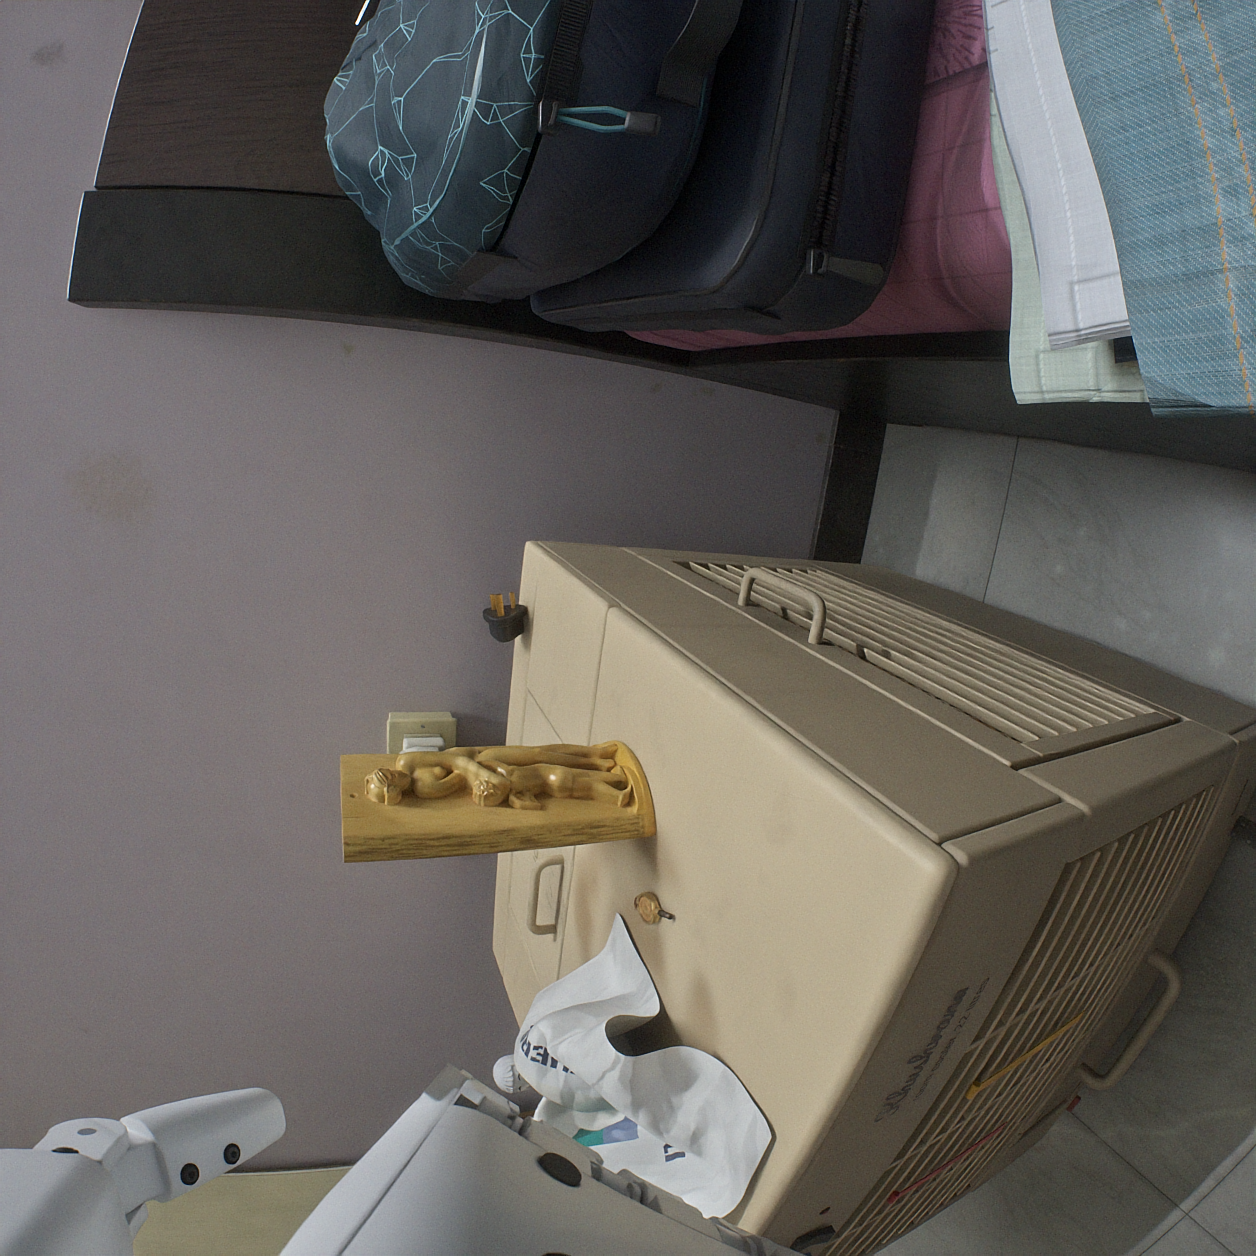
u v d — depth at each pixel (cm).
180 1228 68.7
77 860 64.1
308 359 62.2
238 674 68.0
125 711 63.2
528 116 21.6
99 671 60.9
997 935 22.5
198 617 64.5
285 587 67.8
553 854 54.6
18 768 58.6
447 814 33.5
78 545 56.8
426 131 25.3
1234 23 8.1
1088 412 42.6
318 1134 90.9
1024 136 16.3
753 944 27.6
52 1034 66.4
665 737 36.4
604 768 40.4
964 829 21.2
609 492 80.2
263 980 79.0
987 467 76.6
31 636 56.5
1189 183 11.0
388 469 69.0
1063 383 19.9
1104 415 41.8
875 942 20.9
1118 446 55.2
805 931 24.5
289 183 50.0
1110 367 18.1
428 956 88.9
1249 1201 31.8
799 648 41.0
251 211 48.7
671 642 38.8
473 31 20.9
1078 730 32.3
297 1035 83.7
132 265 46.3
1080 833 23.4
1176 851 33.1
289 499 65.5
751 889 28.1
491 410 71.7
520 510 76.4
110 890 66.8
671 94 22.2
